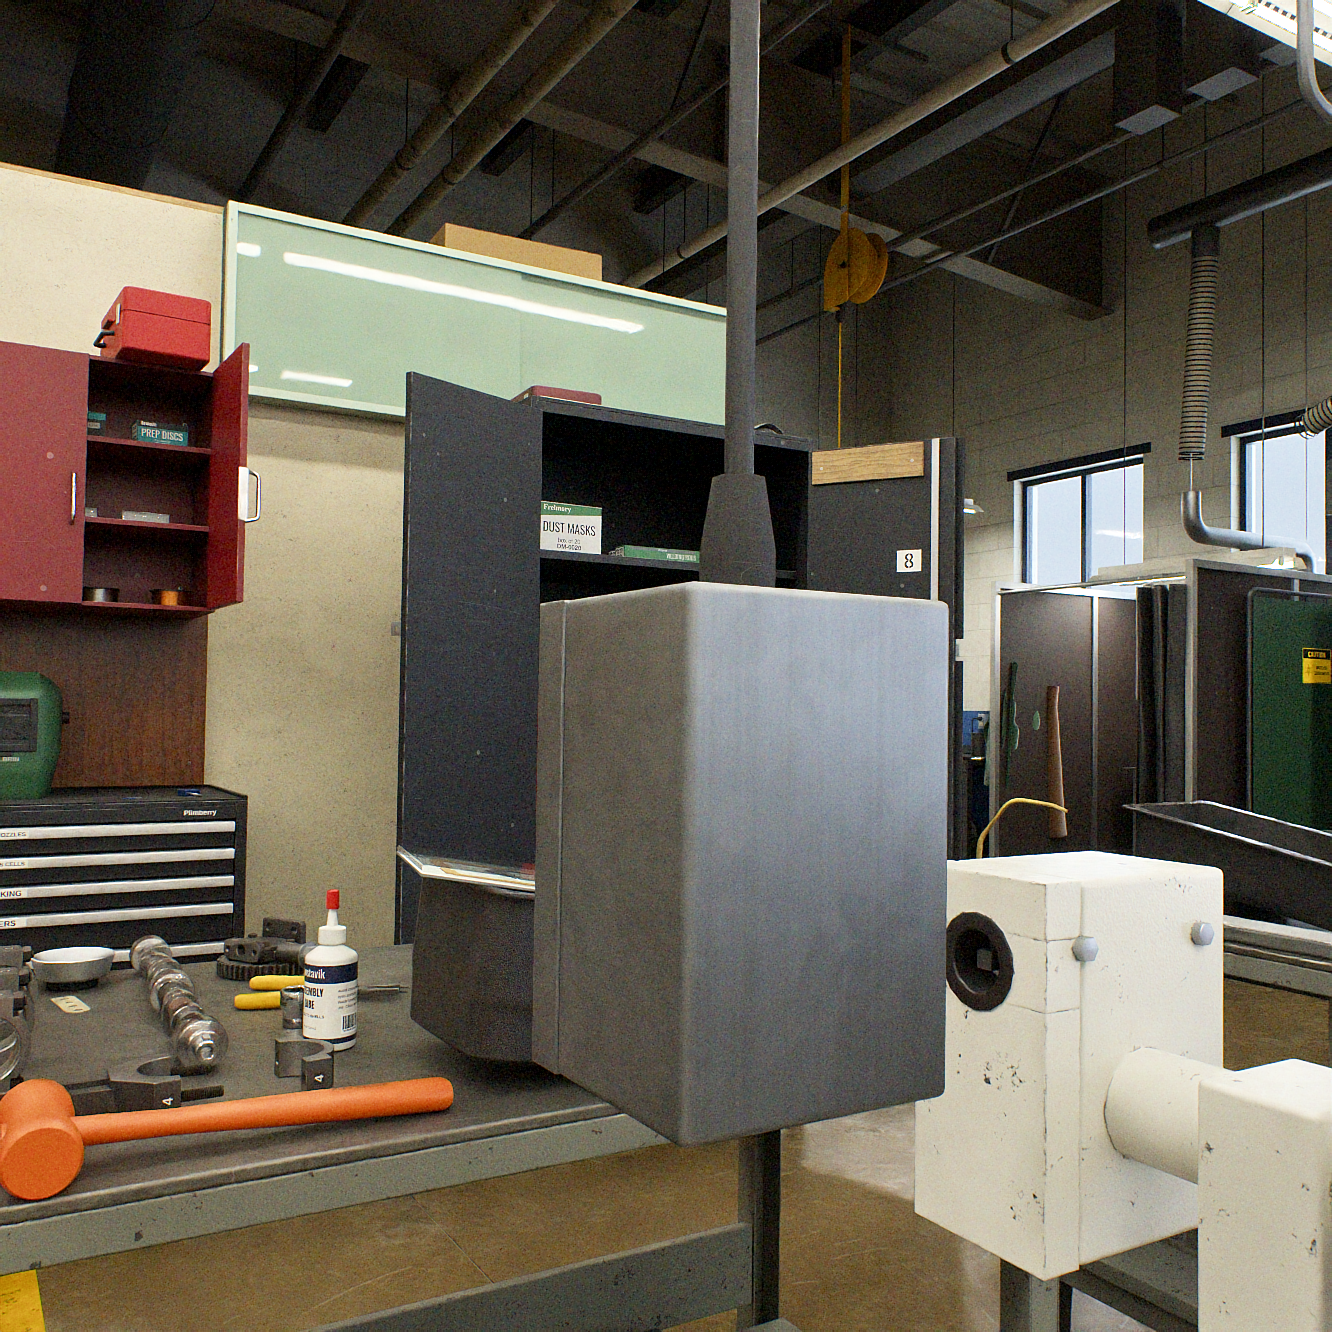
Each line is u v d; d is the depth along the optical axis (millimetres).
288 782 3472
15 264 3141
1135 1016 747
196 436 3255
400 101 8111
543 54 6323
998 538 9300
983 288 9510
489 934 1032
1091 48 5669
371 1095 963
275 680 3459
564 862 480
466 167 6669
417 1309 1575
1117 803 7553
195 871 2891
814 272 10005
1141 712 6076
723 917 409
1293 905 1839
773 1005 419
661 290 9026
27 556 2786
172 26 5155
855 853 439
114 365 2930
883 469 3421
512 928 1029
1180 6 5324
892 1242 2681
